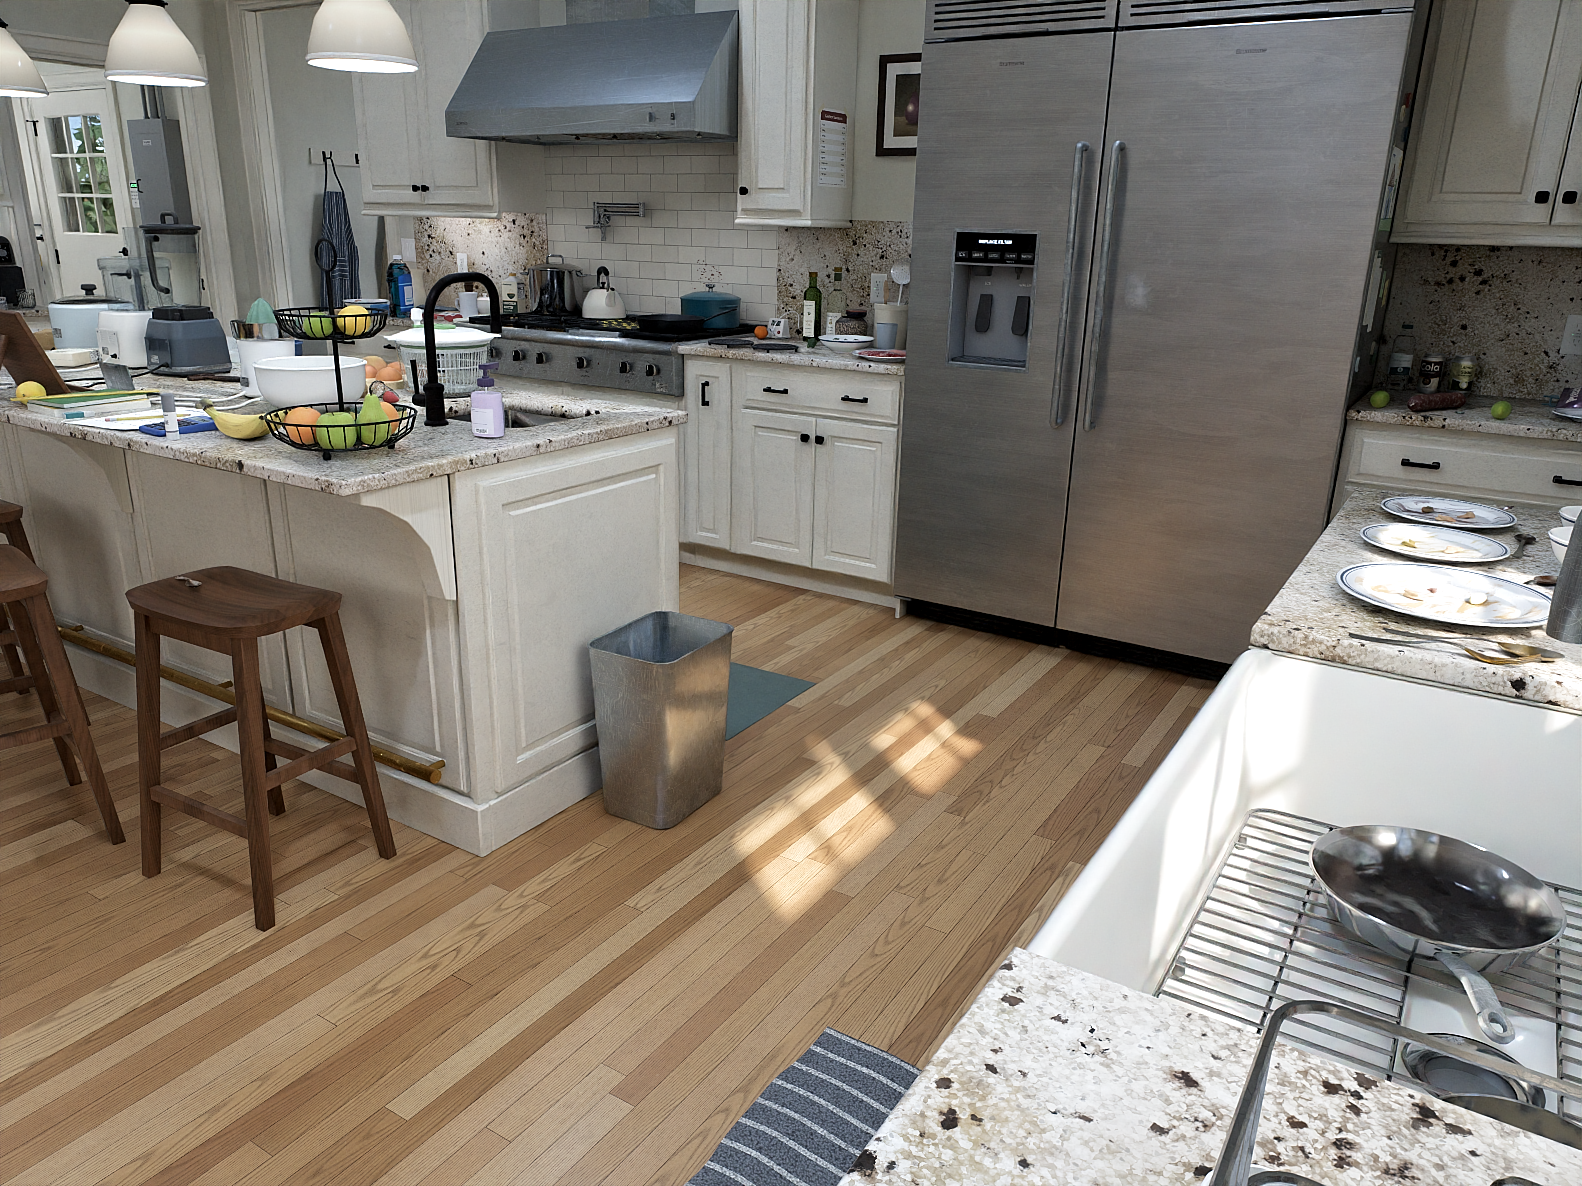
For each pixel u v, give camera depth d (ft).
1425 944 3.675
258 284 22.009
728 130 14.285
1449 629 4.712
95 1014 6.742
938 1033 6.747
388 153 17.766
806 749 10.333
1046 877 8.390
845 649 12.770
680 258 16.632
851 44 14.271
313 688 9.176
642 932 7.635
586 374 15.323
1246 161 10.325
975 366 12.220
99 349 11.390
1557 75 9.886
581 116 14.564
